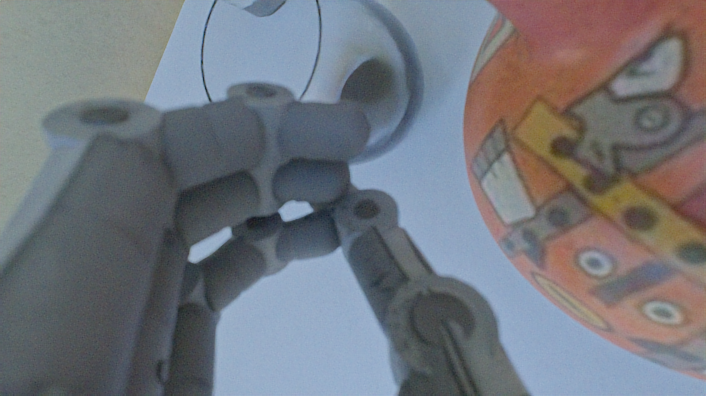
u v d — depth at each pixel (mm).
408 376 65
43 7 342
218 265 86
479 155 117
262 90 74
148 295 56
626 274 84
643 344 96
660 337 89
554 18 73
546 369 186
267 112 69
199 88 324
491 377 58
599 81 79
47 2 342
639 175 76
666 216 74
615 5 69
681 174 71
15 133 407
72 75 402
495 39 111
